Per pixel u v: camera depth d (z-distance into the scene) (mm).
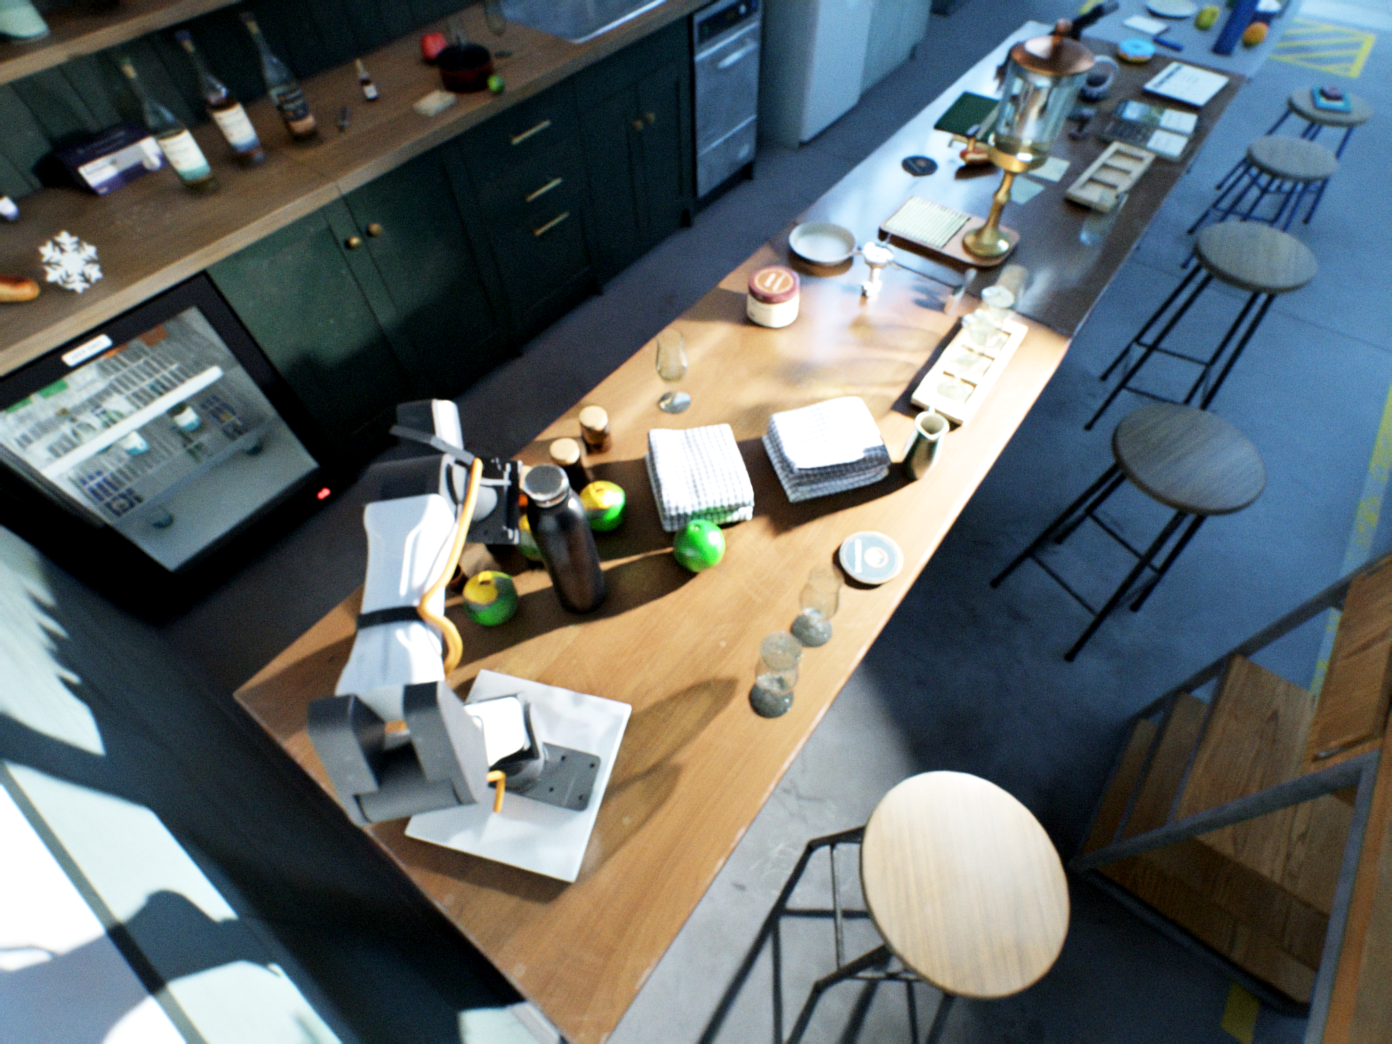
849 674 960
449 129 1928
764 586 1035
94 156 1688
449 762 492
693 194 3113
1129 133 1770
